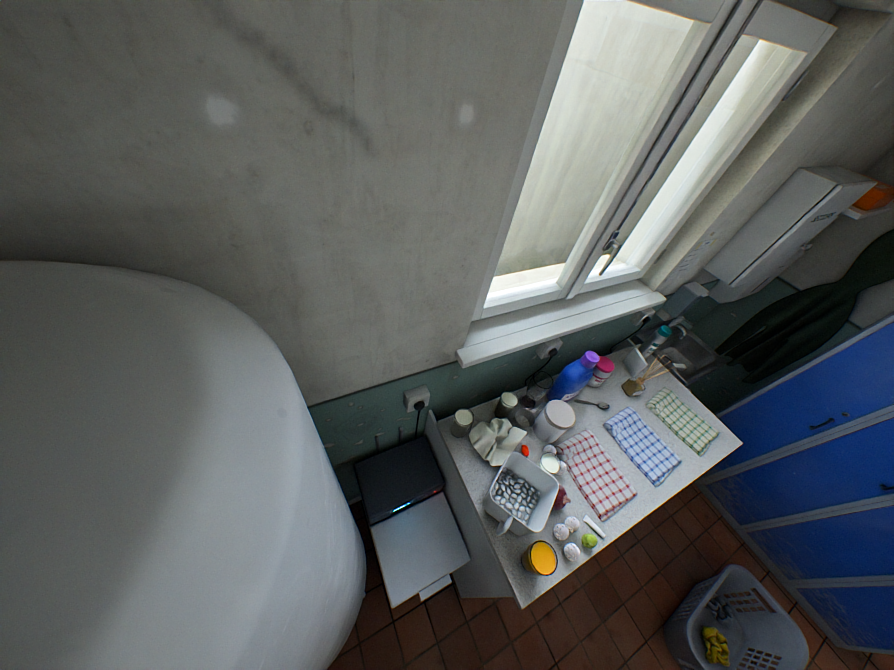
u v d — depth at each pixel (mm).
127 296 295
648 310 1492
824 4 771
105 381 240
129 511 191
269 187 431
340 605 575
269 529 230
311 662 466
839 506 1521
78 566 172
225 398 254
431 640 1437
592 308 1251
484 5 389
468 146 515
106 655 157
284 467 259
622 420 1317
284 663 308
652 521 1946
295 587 282
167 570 183
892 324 1253
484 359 1005
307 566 309
